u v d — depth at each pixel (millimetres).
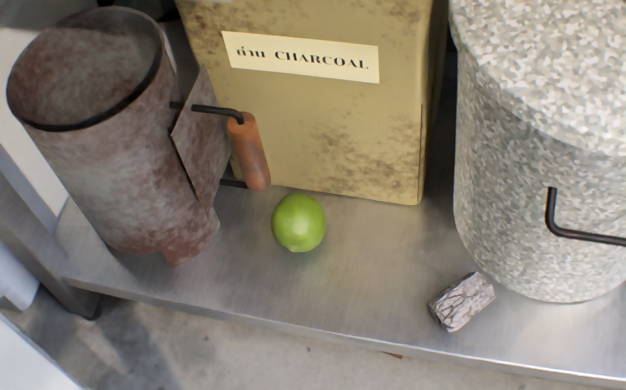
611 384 687
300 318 751
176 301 777
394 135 705
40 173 896
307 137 745
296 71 656
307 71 652
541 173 536
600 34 481
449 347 715
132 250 760
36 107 675
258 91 697
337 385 846
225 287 781
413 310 743
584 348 696
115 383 873
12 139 823
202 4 607
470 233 731
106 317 928
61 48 679
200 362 880
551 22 495
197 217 765
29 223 730
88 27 677
